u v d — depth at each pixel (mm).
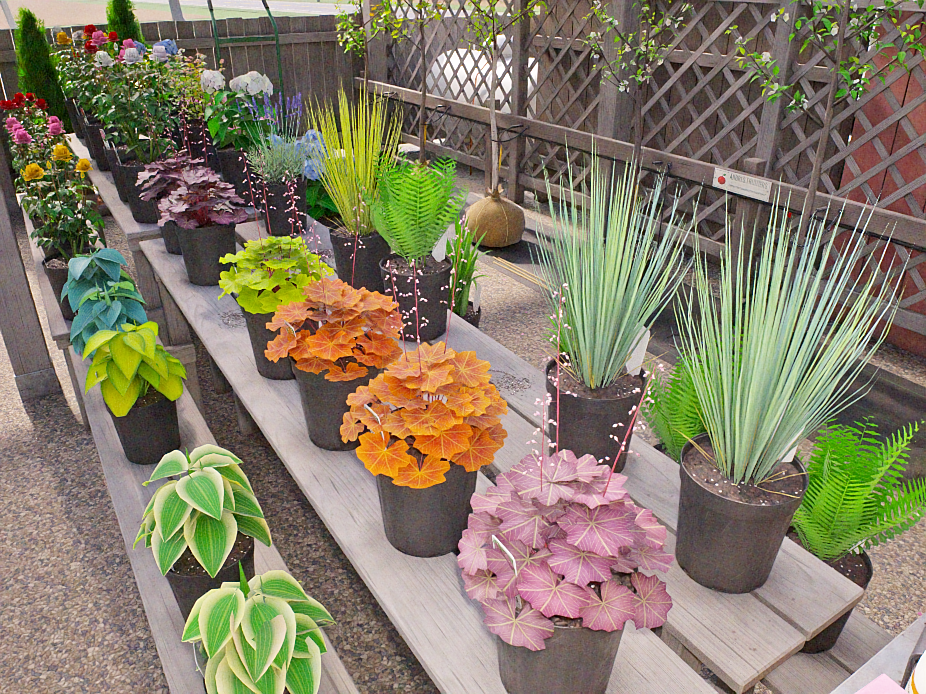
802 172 3437
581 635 711
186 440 1800
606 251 1094
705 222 3864
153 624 1279
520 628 693
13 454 2487
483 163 5504
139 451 1685
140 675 1690
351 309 1171
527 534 714
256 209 2571
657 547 722
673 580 983
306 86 6237
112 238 4596
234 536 1150
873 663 681
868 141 3114
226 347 1608
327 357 1114
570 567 671
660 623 697
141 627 1819
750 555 918
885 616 1844
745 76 3418
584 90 4580
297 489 2329
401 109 6738
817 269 3594
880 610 1863
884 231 2611
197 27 5580
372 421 928
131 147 2350
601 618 675
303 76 6188
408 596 959
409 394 948
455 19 5363
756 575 944
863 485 1122
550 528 719
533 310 3585
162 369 1634
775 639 891
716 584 957
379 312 1215
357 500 1137
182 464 1176
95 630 1807
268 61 5979
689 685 833
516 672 783
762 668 853
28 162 2929
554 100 4850
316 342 1133
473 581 740
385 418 936
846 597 951
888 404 2783
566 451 777
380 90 5753
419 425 906
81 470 2409
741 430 879
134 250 2433
